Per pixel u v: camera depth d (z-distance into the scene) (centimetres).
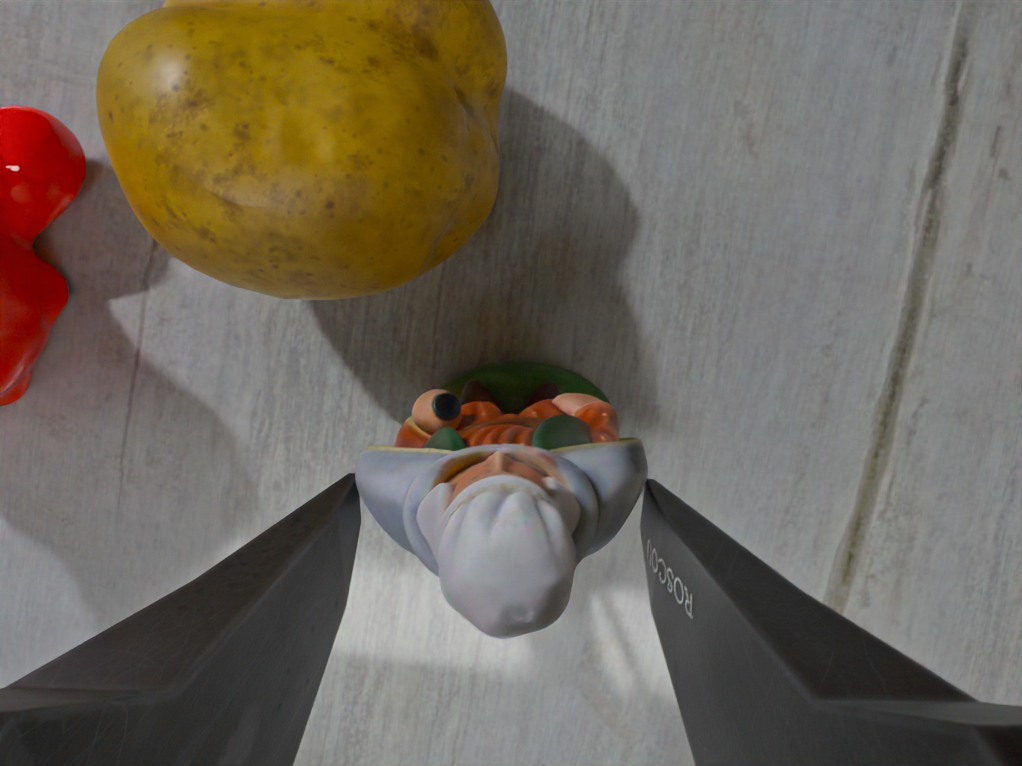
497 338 18.8
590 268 18.6
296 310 18.7
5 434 18.9
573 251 18.6
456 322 18.7
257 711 8.7
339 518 11.0
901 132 18.4
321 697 19.5
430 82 13.7
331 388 18.9
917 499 19.1
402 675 19.4
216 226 12.6
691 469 19.0
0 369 16.8
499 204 18.5
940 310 18.7
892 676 7.4
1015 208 18.6
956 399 18.9
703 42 18.2
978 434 19.0
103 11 18.2
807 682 7.3
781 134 18.4
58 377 18.8
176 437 18.9
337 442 19.0
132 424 18.9
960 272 18.7
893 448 19.0
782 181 18.5
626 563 19.2
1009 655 19.4
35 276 17.4
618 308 18.7
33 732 5.1
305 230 12.7
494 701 19.5
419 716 19.5
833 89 18.3
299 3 13.4
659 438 19.0
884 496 19.1
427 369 18.8
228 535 19.1
